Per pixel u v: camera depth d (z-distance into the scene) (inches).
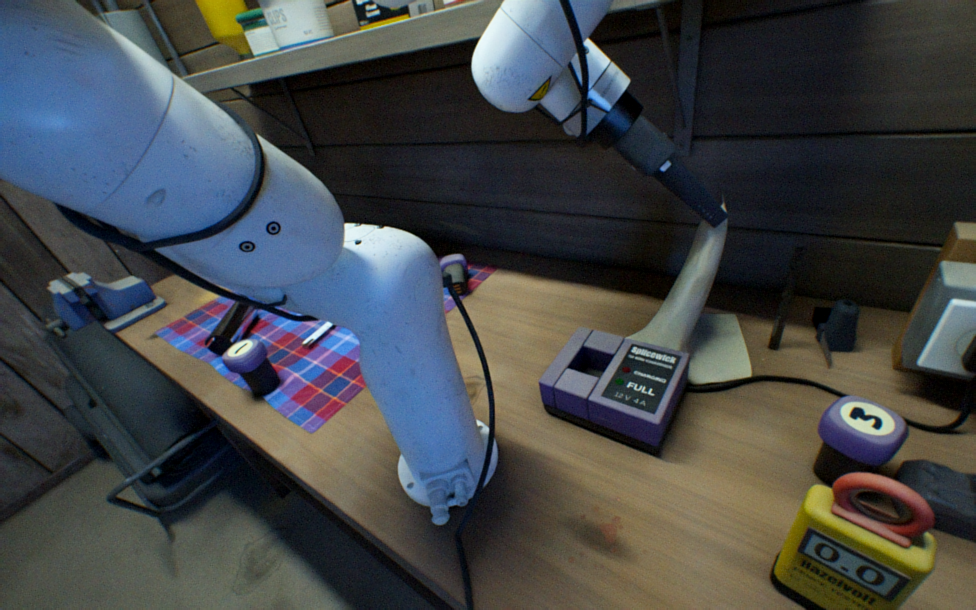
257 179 8.81
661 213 28.07
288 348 31.40
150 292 41.70
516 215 35.29
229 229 9.03
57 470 72.79
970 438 16.92
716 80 22.26
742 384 21.15
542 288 31.78
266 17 29.53
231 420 26.03
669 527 16.27
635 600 14.54
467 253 38.98
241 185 8.82
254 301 14.22
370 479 20.60
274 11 28.74
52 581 58.01
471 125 32.76
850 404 15.25
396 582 49.61
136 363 59.97
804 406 19.49
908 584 10.45
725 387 20.89
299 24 29.21
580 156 29.06
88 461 75.80
